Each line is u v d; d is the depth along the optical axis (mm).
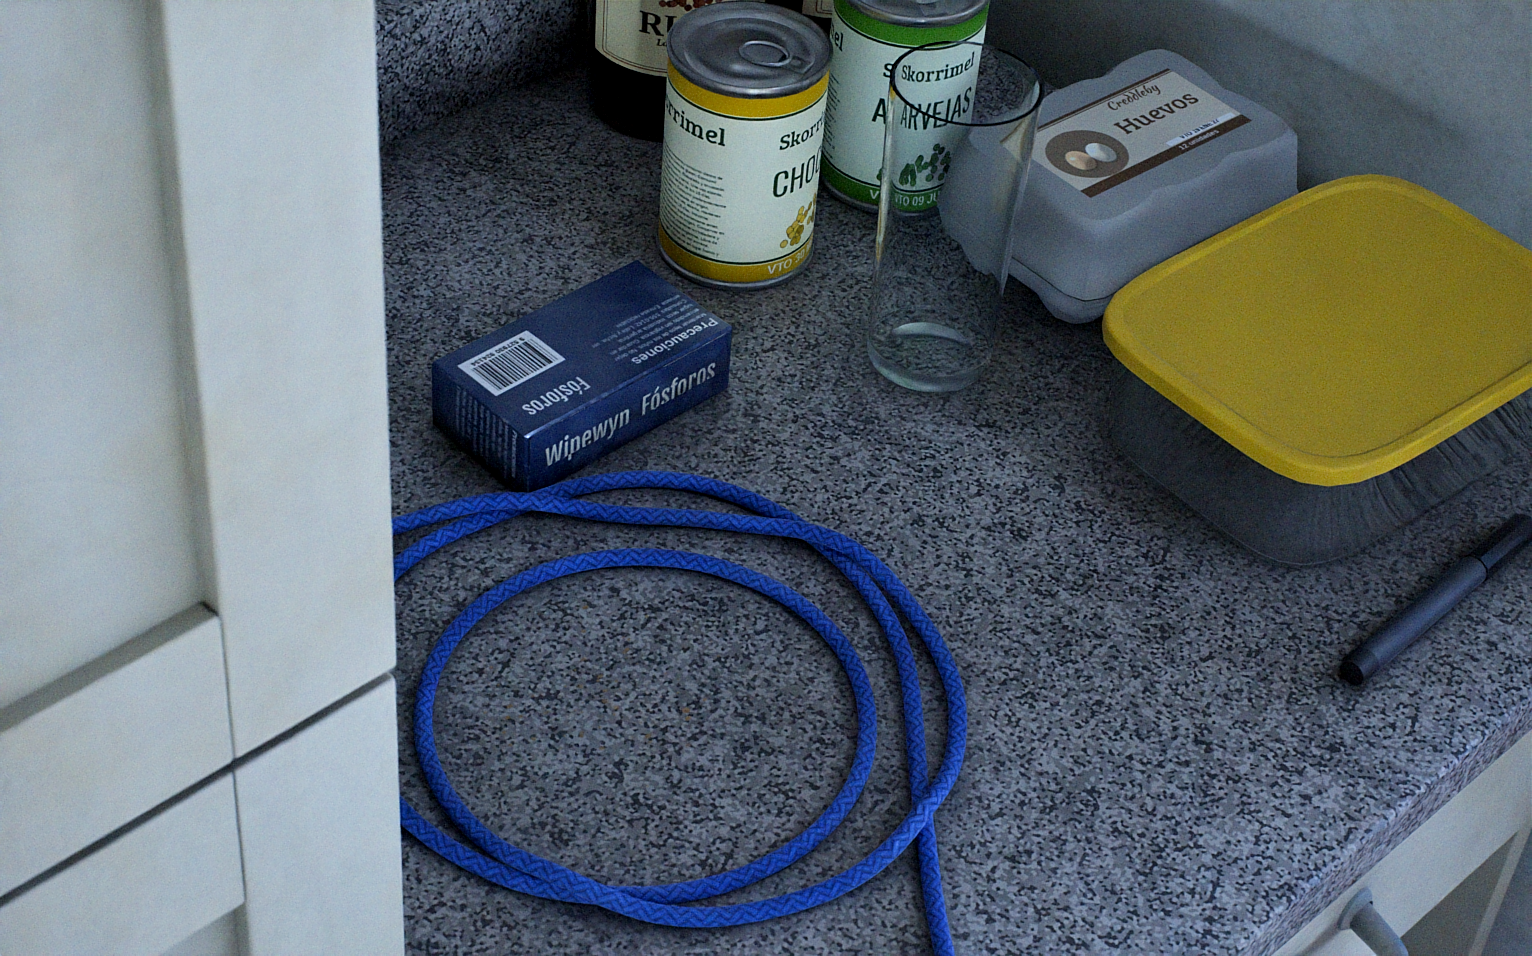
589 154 1257
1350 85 1253
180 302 598
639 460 1090
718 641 1013
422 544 1032
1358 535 1087
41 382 584
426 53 1236
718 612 1025
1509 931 1423
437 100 1259
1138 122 1189
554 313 1103
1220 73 1310
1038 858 941
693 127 1134
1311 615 1049
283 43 572
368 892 776
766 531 1054
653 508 1057
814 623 1018
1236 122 1195
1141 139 1178
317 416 646
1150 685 1012
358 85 595
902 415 1125
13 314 568
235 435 628
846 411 1124
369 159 611
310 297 621
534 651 1002
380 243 629
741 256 1170
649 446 1098
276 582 668
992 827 951
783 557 1052
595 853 928
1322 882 947
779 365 1145
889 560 1055
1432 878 1143
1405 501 1106
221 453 628
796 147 1141
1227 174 1173
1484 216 1228
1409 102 1232
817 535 1045
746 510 1072
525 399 1059
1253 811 966
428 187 1227
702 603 1028
